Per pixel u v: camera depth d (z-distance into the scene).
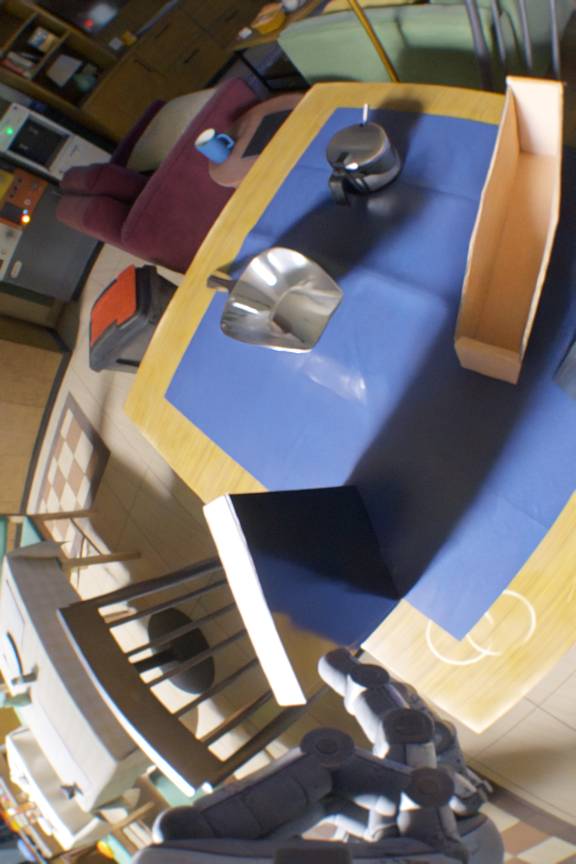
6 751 2.031
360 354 0.421
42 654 0.822
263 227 0.519
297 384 0.460
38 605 0.923
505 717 0.825
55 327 2.619
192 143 0.979
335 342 0.439
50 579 1.048
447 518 0.353
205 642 1.439
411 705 0.158
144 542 1.703
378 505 0.392
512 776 0.749
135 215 1.031
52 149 1.645
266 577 0.218
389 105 0.430
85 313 2.322
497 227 0.312
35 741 1.437
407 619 0.360
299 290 0.447
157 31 1.398
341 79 0.965
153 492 1.693
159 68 1.630
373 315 0.417
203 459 0.530
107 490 1.911
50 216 1.875
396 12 0.586
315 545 0.280
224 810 0.060
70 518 1.752
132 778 0.794
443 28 0.543
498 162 0.257
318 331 0.347
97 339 1.194
